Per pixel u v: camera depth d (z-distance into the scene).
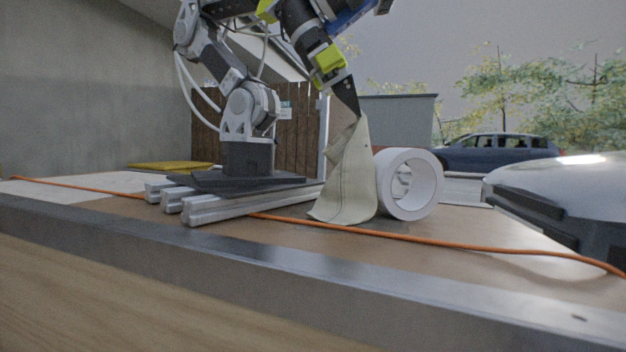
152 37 2.490
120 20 2.186
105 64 2.095
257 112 0.379
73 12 1.860
